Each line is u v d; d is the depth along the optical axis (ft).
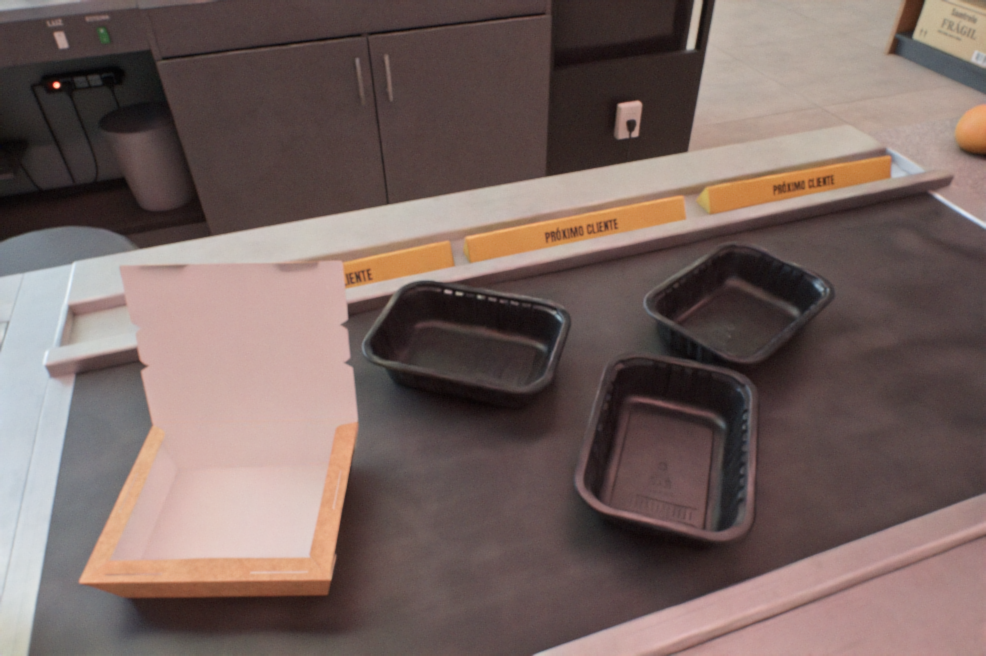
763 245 2.797
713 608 1.574
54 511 1.859
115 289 2.594
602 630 1.598
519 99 7.358
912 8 12.155
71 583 1.699
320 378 1.856
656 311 2.253
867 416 2.091
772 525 1.806
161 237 7.758
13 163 7.420
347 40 6.417
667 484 1.906
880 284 2.592
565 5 7.589
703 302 2.515
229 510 1.855
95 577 1.554
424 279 2.544
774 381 2.209
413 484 1.918
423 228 2.894
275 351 1.825
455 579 1.700
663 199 2.954
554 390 2.188
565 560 1.736
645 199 3.121
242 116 6.534
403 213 2.987
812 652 1.541
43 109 7.737
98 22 5.733
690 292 2.457
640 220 2.929
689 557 1.739
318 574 1.556
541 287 2.598
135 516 1.757
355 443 1.871
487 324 2.387
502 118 7.432
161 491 1.874
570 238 2.855
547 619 1.620
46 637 1.595
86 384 2.228
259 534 1.798
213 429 1.910
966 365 2.255
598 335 2.387
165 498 1.885
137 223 7.651
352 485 1.917
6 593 1.677
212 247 2.802
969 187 3.274
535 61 7.150
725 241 2.822
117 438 2.054
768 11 14.679
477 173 7.753
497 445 2.021
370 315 2.482
